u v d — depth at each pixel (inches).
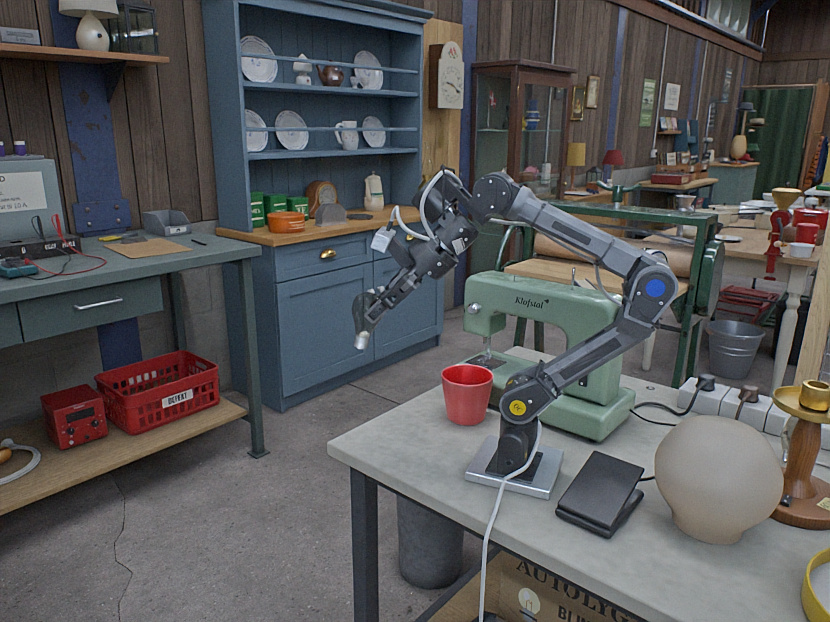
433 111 153.34
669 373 132.03
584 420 43.97
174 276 105.20
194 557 74.92
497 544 37.01
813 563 30.05
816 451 35.37
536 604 52.76
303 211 120.17
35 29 84.65
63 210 92.30
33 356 93.13
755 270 114.77
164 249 85.28
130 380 98.59
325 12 110.47
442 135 154.85
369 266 122.21
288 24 115.54
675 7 260.80
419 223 131.77
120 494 87.66
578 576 31.74
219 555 75.32
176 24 99.91
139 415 88.50
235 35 97.74
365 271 121.60
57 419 82.46
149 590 69.44
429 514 66.34
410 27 128.17
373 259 122.82
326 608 67.09
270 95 115.66
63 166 91.04
